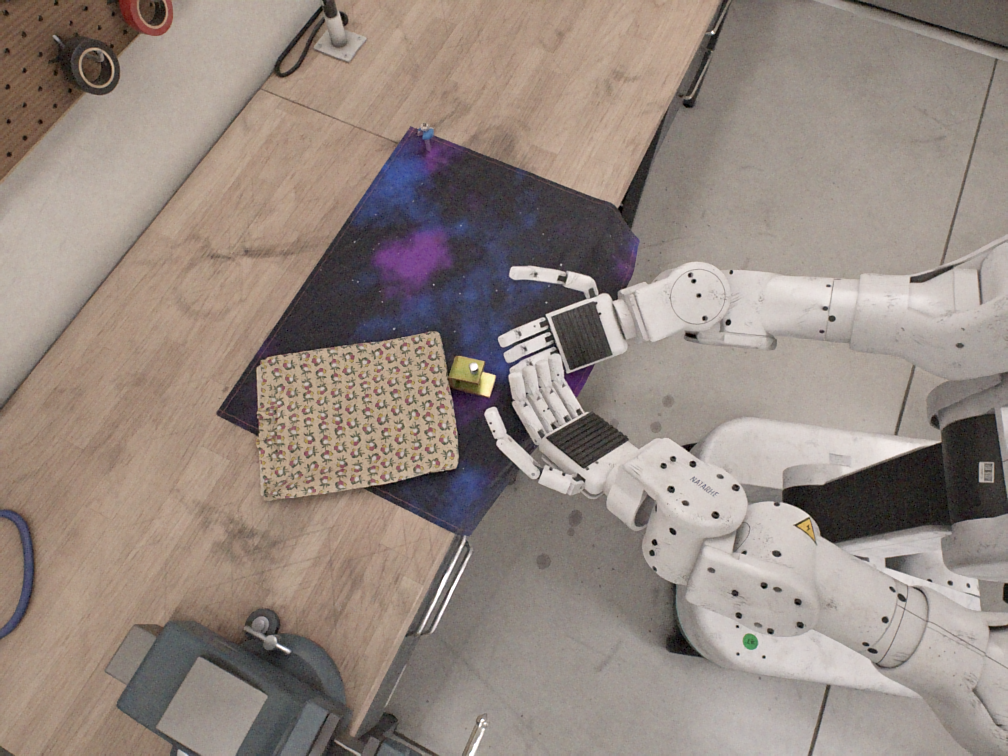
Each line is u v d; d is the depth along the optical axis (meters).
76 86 0.719
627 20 1.117
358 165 1.005
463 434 0.843
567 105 1.048
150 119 0.895
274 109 1.046
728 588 0.570
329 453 0.825
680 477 0.605
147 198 0.947
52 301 0.870
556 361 0.739
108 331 0.900
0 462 0.832
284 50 1.085
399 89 1.061
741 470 1.354
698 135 2.154
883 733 1.508
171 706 0.632
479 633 1.589
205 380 0.873
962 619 0.555
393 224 0.963
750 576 0.552
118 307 0.914
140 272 0.935
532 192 0.984
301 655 0.726
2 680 0.739
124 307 0.914
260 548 0.792
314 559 0.787
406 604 0.768
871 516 0.922
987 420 0.730
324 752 0.570
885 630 0.556
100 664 0.745
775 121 2.175
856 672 1.212
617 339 0.808
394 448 0.826
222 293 0.922
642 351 1.866
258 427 0.847
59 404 0.861
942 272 0.745
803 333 0.769
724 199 2.060
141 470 0.828
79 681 0.738
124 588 0.775
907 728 1.511
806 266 1.969
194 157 0.999
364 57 1.087
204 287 0.926
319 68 1.078
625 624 1.596
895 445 1.373
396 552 0.790
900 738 1.504
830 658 1.221
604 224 0.962
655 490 0.596
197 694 0.636
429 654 1.572
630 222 1.838
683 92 1.859
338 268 0.935
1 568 0.784
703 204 2.053
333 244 0.950
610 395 1.816
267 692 0.637
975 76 2.246
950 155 2.121
